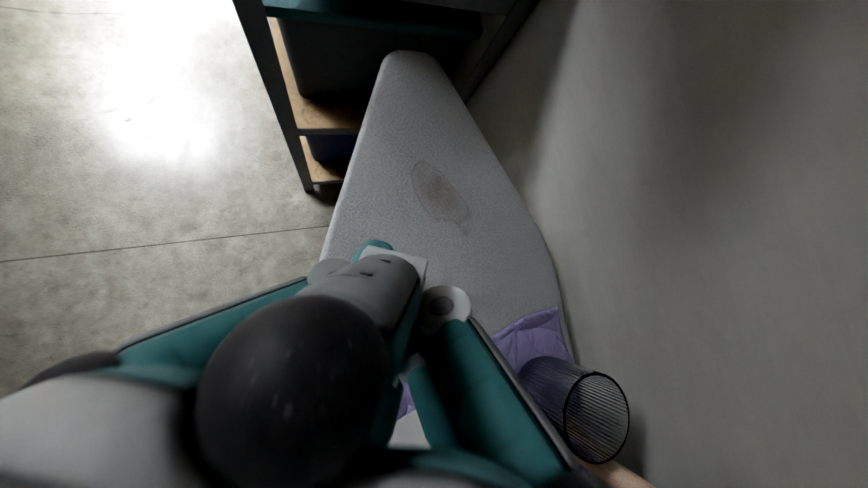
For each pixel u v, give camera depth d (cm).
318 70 66.6
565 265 50.5
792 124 24.3
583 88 42.8
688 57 30.5
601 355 45.6
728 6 27.1
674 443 36.6
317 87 72.7
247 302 7.0
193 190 111.2
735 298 29.2
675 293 34.4
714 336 31.3
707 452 33.3
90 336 95.6
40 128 100.2
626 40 36.2
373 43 61.1
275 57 50.6
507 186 48.4
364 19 52.9
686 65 30.7
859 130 21.3
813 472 25.6
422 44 63.6
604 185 41.5
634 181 37.4
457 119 47.5
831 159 22.7
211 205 112.2
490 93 65.7
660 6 32.3
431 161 44.8
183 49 118.0
